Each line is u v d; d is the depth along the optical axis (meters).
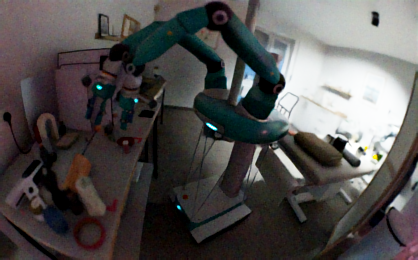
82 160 0.385
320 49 3.027
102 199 0.351
